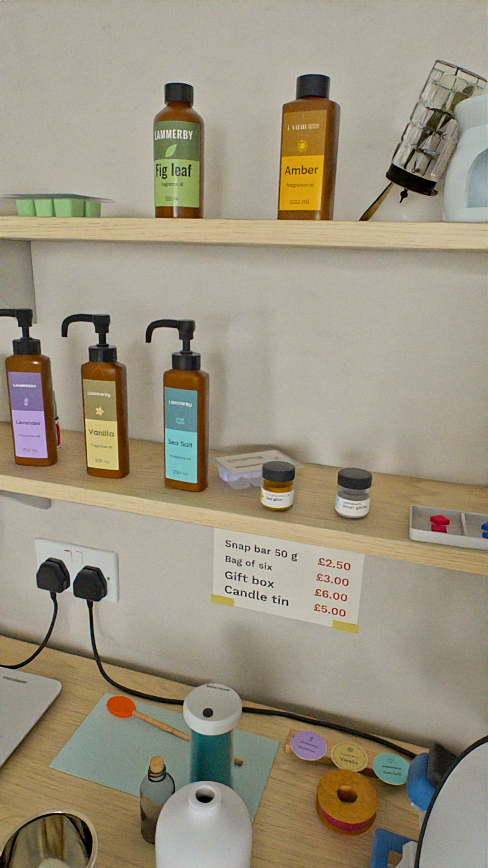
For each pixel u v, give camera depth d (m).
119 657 0.946
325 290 0.677
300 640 0.827
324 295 0.679
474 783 0.176
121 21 0.662
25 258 0.772
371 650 0.796
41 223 0.563
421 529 0.564
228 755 0.673
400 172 0.532
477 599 0.727
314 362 0.705
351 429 0.715
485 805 0.167
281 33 0.615
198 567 0.846
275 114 0.639
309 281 0.679
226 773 0.678
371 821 0.681
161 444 0.795
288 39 0.614
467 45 0.567
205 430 0.622
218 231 0.512
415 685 0.790
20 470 0.686
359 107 0.612
